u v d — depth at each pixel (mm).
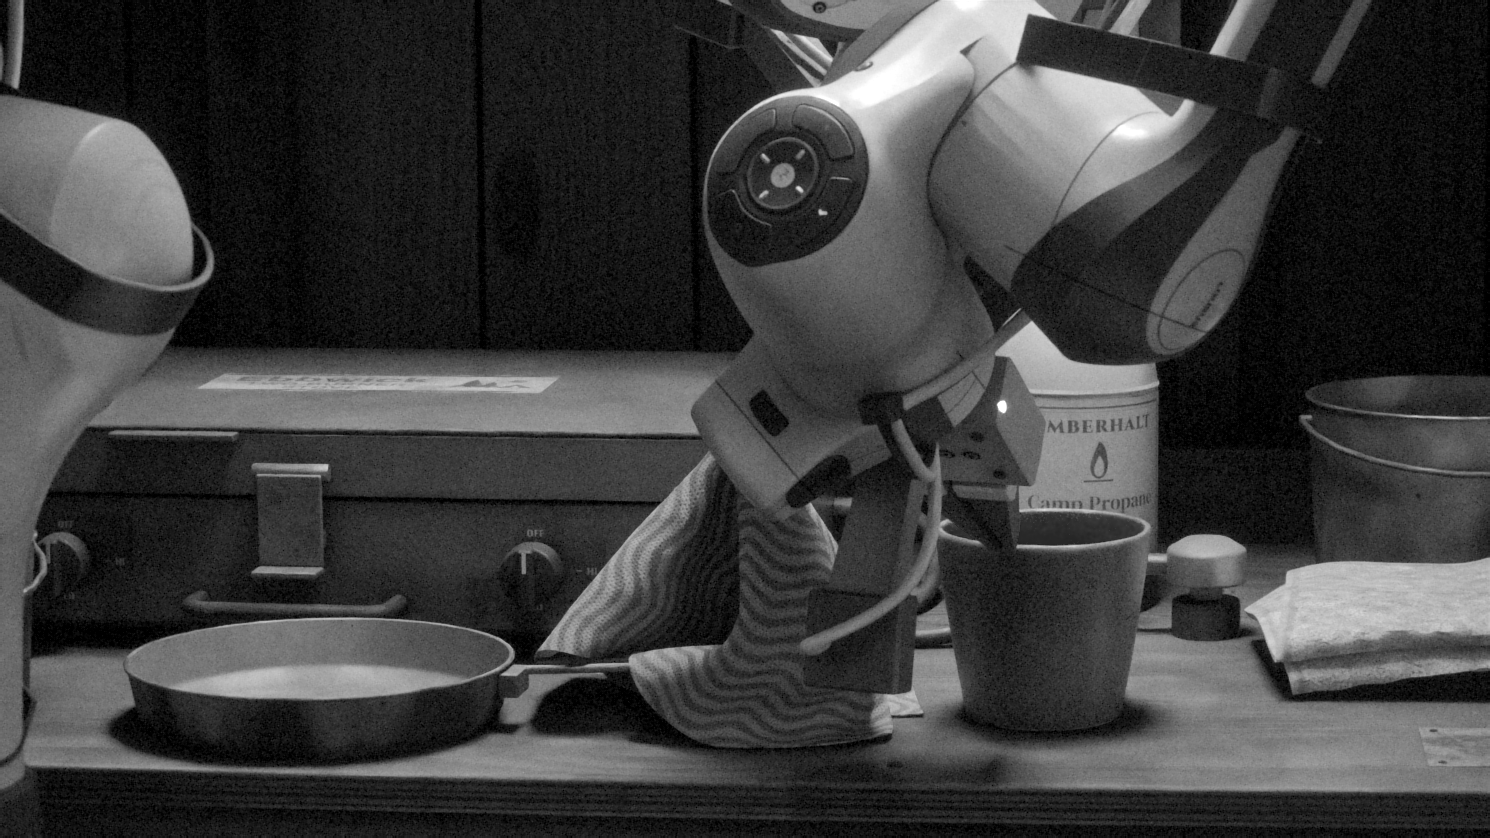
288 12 2456
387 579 2031
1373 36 2399
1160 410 2451
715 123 2455
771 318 1511
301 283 2502
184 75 2490
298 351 2332
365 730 1799
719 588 1894
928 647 2052
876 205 1474
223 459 2032
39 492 1314
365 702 1794
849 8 1624
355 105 2480
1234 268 1494
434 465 2015
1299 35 1458
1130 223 1462
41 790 1798
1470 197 2407
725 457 1617
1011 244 1497
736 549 1890
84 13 2490
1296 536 2342
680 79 2452
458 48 2467
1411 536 2141
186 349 2347
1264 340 2436
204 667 1946
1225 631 2060
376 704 1796
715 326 2476
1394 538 2147
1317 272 2426
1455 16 2391
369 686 1957
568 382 2183
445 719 1822
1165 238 1464
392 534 2027
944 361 1570
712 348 2478
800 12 1624
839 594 1609
